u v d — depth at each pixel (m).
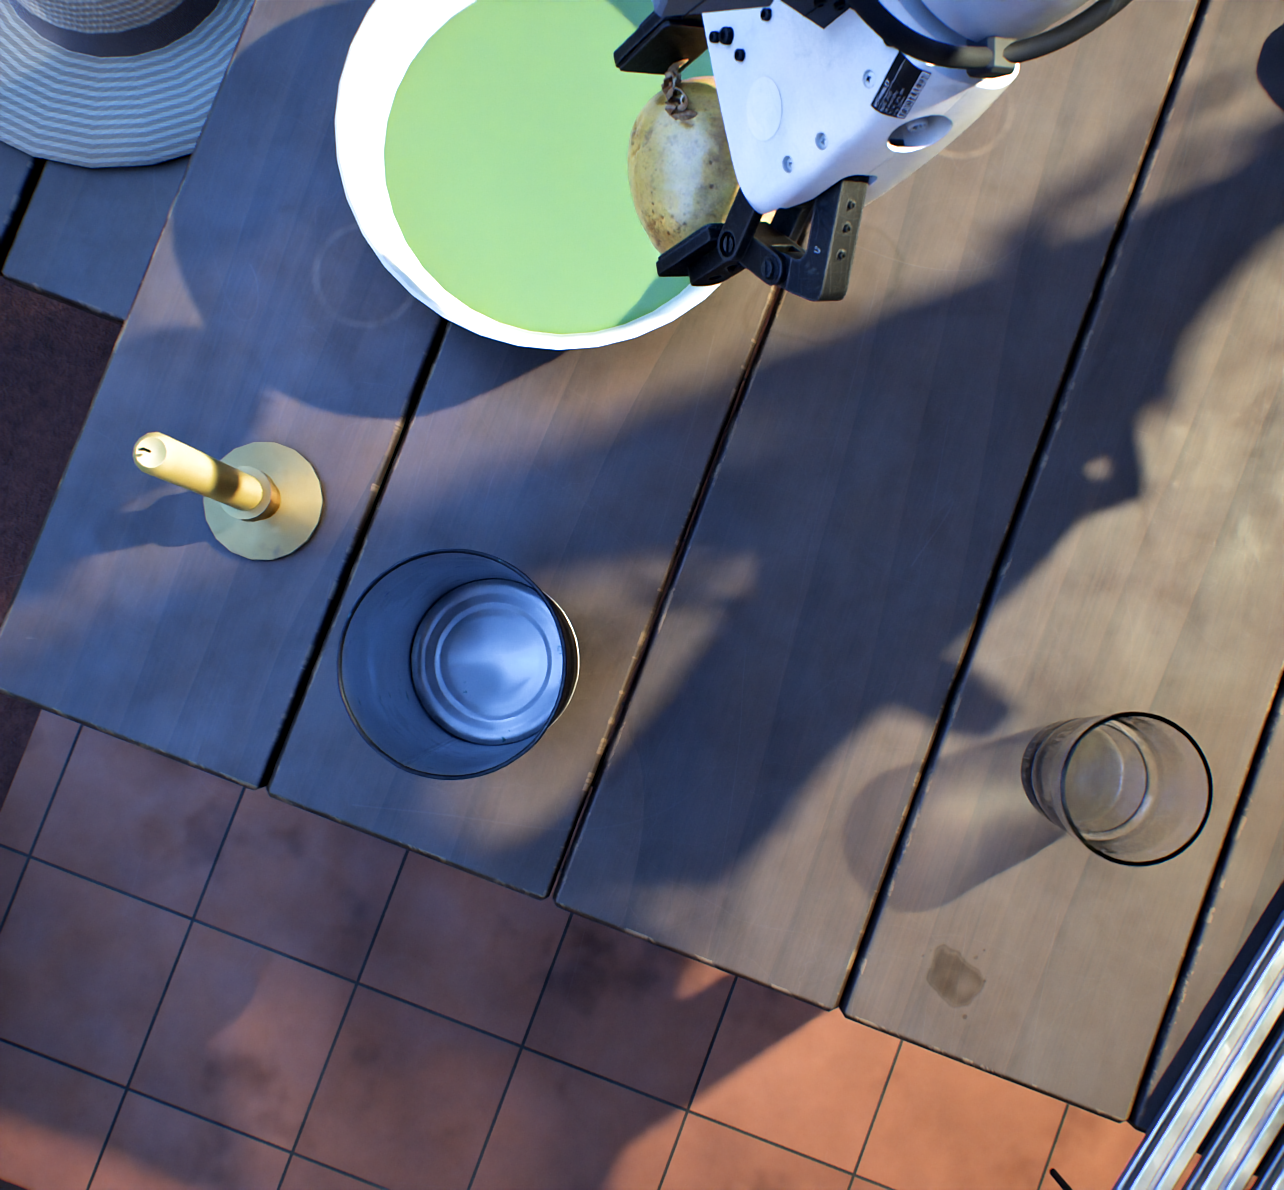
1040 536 0.800
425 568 0.646
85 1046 1.525
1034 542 0.800
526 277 0.755
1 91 1.119
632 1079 1.526
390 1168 1.519
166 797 1.541
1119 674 0.795
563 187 0.758
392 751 0.609
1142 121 0.815
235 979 1.530
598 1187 1.519
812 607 0.797
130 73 1.114
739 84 0.471
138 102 1.114
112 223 1.122
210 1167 1.518
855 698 0.794
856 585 0.798
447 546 0.798
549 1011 1.530
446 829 0.788
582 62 0.762
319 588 0.796
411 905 1.536
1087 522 0.800
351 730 0.791
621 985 1.532
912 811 0.794
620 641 0.795
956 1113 1.526
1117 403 0.805
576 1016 1.530
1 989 1.528
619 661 0.794
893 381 0.805
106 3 1.050
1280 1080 0.762
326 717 0.792
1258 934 0.787
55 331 1.575
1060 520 0.800
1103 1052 0.783
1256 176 0.813
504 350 0.805
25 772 1.542
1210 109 0.815
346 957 1.532
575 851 0.789
